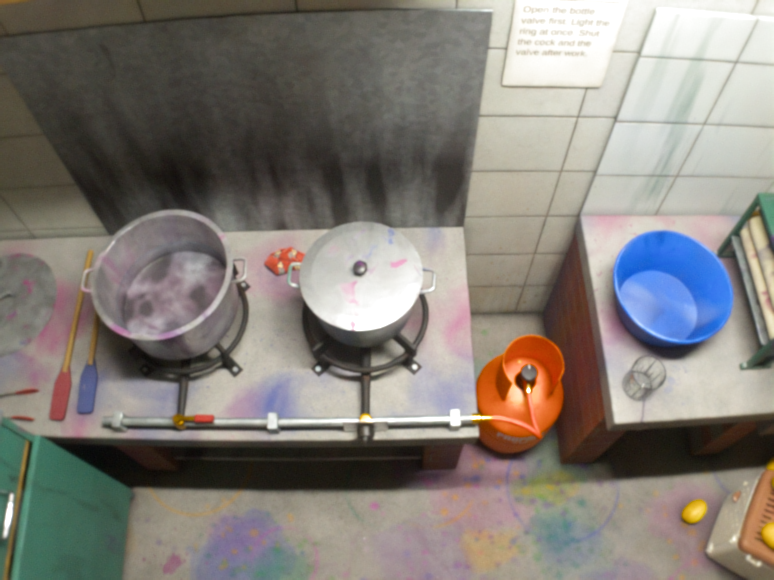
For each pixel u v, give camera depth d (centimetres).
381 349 167.7
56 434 156.0
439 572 193.4
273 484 206.1
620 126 147.8
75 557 155.9
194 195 168.7
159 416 158.8
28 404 159.5
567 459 203.1
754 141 151.6
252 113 143.1
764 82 133.9
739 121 145.4
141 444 160.6
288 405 160.6
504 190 171.4
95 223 178.9
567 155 159.0
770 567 166.5
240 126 146.6
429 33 124.9
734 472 206.5
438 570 193.7
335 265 147.5
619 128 148.5
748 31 121.6
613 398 155.1
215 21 120.1
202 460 209.4
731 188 168.8
